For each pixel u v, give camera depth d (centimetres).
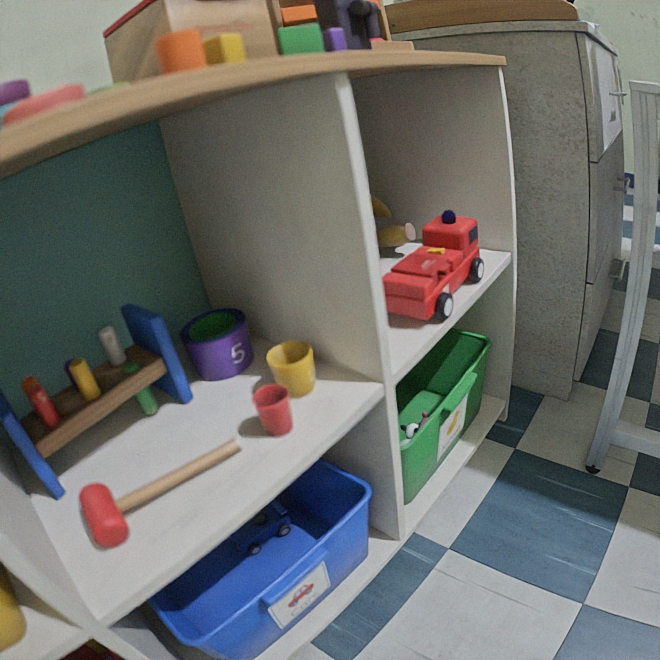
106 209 57.8
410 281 59.9
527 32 63.3
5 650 24.6
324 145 41.8
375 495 67.8
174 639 57.9
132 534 38.6
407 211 90.7
